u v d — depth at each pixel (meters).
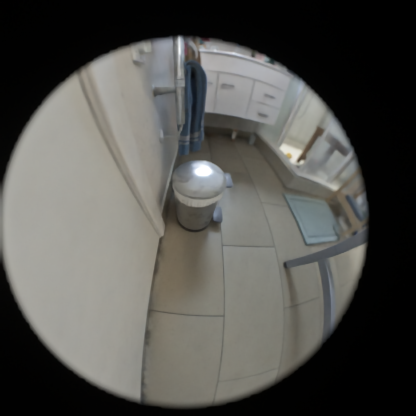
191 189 0.289
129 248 0.234
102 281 0.146
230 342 0.287
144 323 0.312
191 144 0.467
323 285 0.200
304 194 0.661
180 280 0.414
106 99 0.087
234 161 0.838
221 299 0.373
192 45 0.122
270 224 0.531
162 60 0.193
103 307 0.139
